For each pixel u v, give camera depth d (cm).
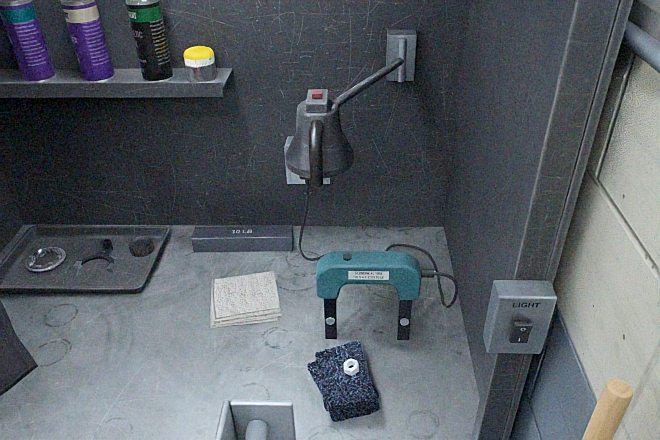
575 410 68.9
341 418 99.7
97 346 115.6
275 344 115.2
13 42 112.9
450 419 100.1
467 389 105.3
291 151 96.9
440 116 128.8
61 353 114.2
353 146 134.1
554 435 76.1
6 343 95.8
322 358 105.8
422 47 119.6
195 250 139.8
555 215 62.4
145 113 130.8
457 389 105.4
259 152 135.9
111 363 111.8
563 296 73.1
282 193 142.7
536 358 83.9
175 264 136.7
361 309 123.0
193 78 116.2
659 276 50.0
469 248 113.4
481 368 102.0
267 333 117.7
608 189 60.2
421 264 135.1
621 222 57.2
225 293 126.1
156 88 114.3
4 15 109.7
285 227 140.7
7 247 143.3
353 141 133.3
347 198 143.0
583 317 66.6
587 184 65.7
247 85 125.9
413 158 135.5
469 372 108.6
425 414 101.1
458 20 116.1
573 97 54.2
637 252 53.9
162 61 115.0
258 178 140.3
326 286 105.7
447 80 123.7
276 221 148.0
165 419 101.1
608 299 60.1
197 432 98.8
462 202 121.1
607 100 60.6
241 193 143.1
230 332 118.1
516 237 67.0
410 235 144.6
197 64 114.2
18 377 99.5
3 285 127.0
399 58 115.4
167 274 133.7
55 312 123.9
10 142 136.5
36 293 129.0
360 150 134.7
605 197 60.9
